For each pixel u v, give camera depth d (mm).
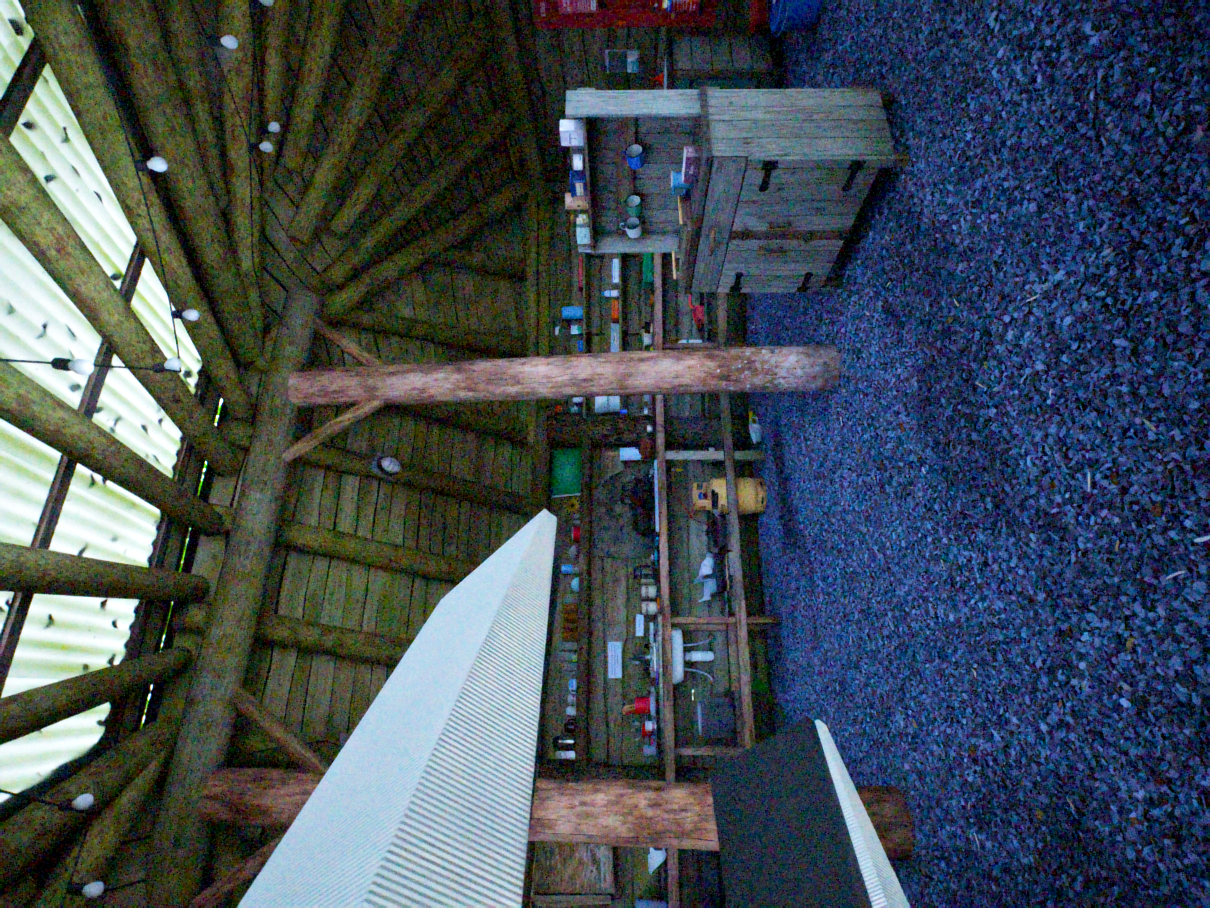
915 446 2489
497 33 4302
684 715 4864
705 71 4317
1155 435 1365
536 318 5635
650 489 5430
